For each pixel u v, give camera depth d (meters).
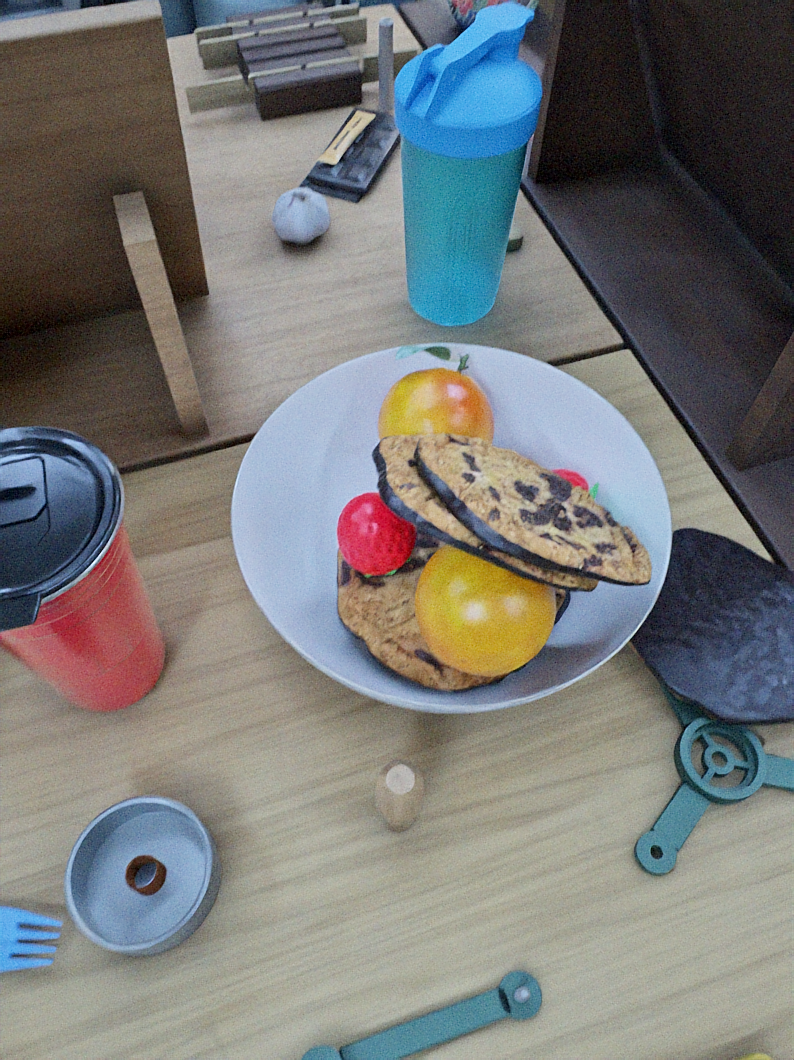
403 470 0.409
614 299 0.696
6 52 0.363
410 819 0.420
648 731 0.489
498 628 0.400
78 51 0.375
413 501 0.382
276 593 0.480
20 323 0.641
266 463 0.507
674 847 0.447
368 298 0.695
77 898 0.419
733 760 0.473
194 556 0.554
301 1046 0.400
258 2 1.996
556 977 0.417
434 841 0.454
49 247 0.540
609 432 0.513
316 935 0.428
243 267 0.716
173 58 0.910
